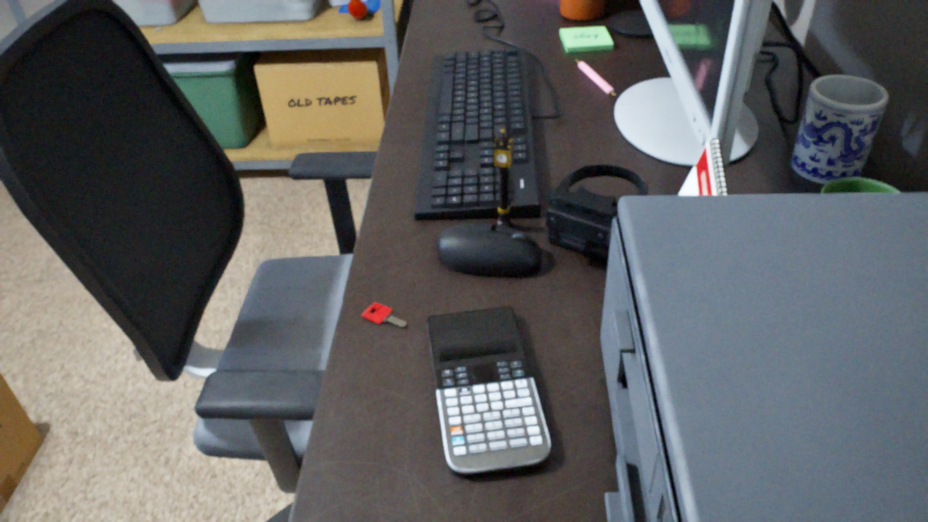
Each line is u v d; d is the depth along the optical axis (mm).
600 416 641
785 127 1002
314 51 2540
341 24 2369
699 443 411
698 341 470
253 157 2620
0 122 884
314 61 2476
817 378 442
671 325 482
